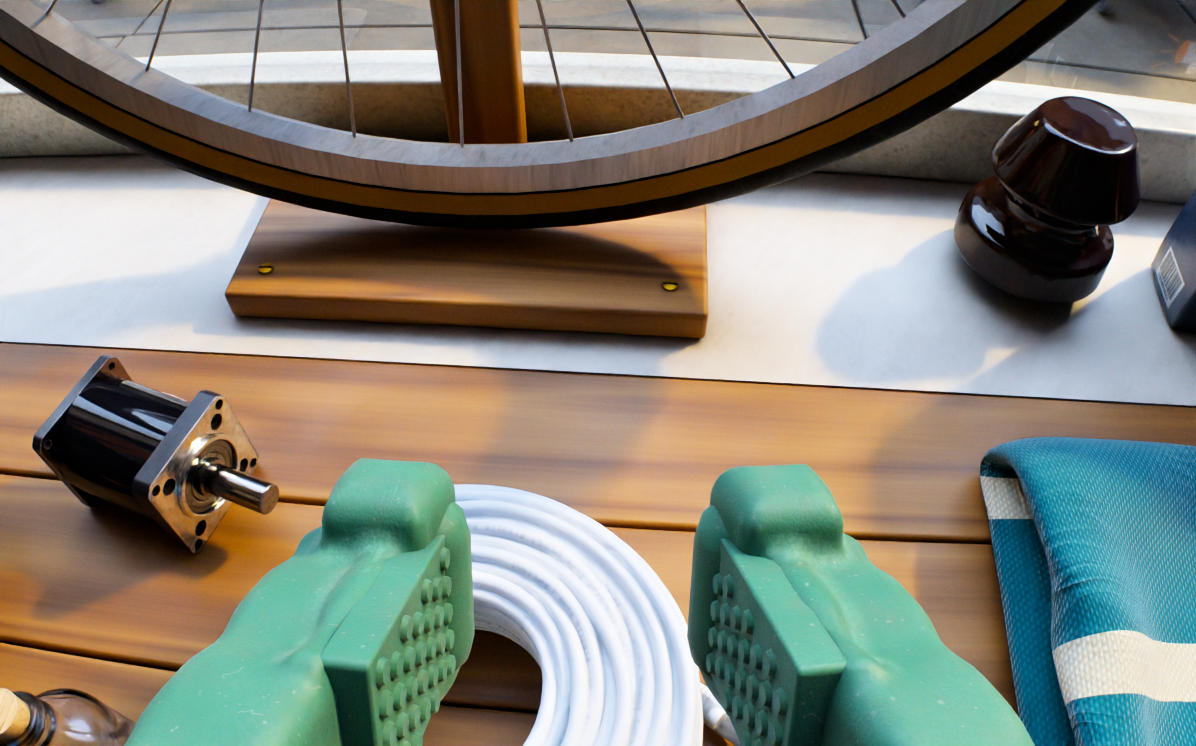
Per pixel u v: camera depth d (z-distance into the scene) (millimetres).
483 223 449
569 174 424
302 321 455
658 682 274
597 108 507
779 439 404
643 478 391
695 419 411
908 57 355
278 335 449
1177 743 286
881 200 516
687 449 401
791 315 455
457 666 116
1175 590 328
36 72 384
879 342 443
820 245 490
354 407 417
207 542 370
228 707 75
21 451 400
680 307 432
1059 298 436
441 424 410
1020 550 346
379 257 457
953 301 462
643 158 413
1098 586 303
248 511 380
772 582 98
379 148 426
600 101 502
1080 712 280
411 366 433
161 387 426
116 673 330
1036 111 408
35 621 343
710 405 416
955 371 430
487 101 464
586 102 504
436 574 105
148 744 70
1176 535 340
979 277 474
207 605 350
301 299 441
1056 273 425
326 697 80
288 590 96
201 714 74
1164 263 460
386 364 434
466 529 113
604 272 448
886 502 381
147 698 324
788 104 382
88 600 350
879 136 385
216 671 80
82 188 536
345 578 97
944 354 438
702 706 316
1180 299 438
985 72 351
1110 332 447
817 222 502
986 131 492
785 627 89
